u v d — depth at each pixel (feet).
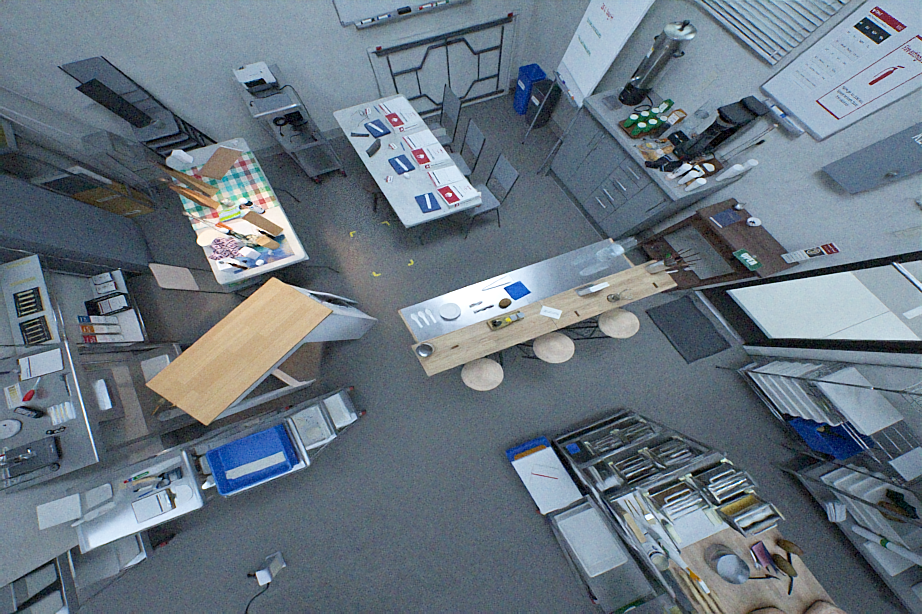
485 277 7.922
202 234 5.440
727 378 7.221
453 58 7.832
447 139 7.358
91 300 6.734
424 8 6.427
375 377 7.229
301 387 6.676
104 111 6.322
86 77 5.531
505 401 7.080
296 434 4.163
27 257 5.707
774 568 3.928
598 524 5.871
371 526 6.396
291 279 7.908
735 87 4.750
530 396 7.110
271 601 6.045
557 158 7.766
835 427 6.290
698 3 4.513
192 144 6.690
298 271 7.969
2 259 5.738
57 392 4.673
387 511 6.471
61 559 4.807
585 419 6.972
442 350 4.048
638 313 7.656
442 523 6.410
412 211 5.756
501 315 4.179
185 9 5.217
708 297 7.684
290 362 7.326
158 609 6.011
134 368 6.659
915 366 4.704
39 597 4.656
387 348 7.418
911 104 3.433
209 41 5.775
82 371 4.873
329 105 8.036
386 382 7.198
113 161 7.470
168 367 4.460
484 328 4.129
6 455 4.315
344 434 6.886
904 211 3.923
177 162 6.061
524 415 6.996
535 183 8.706
